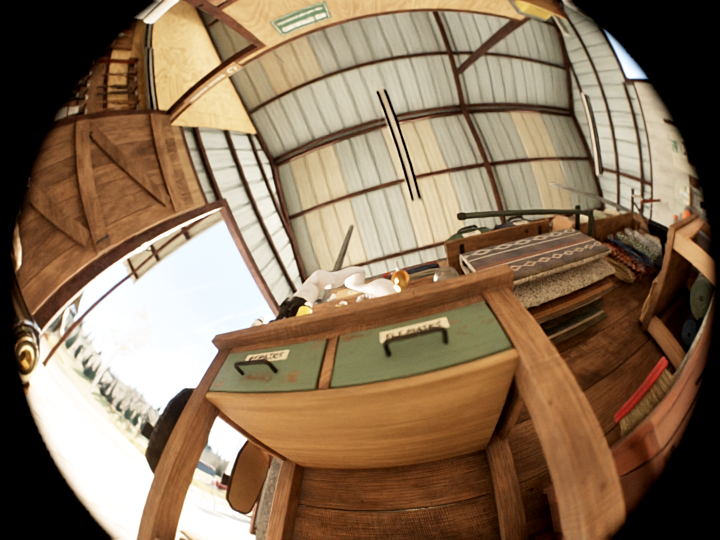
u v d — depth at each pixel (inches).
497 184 129.52
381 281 38.52
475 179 131.61
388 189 142.57
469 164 129.79
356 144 137.98
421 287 18.18
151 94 31.39
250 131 113.64
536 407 8.58
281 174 149.62
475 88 104.10
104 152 20.82
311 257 160.65
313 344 18.27
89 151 14.99
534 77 82.12
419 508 18.10
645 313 16.65
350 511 18.78
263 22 23.47
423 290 17.73
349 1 23.21
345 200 148.41
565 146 107.51
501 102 108.56
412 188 81.67
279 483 21.34
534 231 45.28
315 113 122.72
